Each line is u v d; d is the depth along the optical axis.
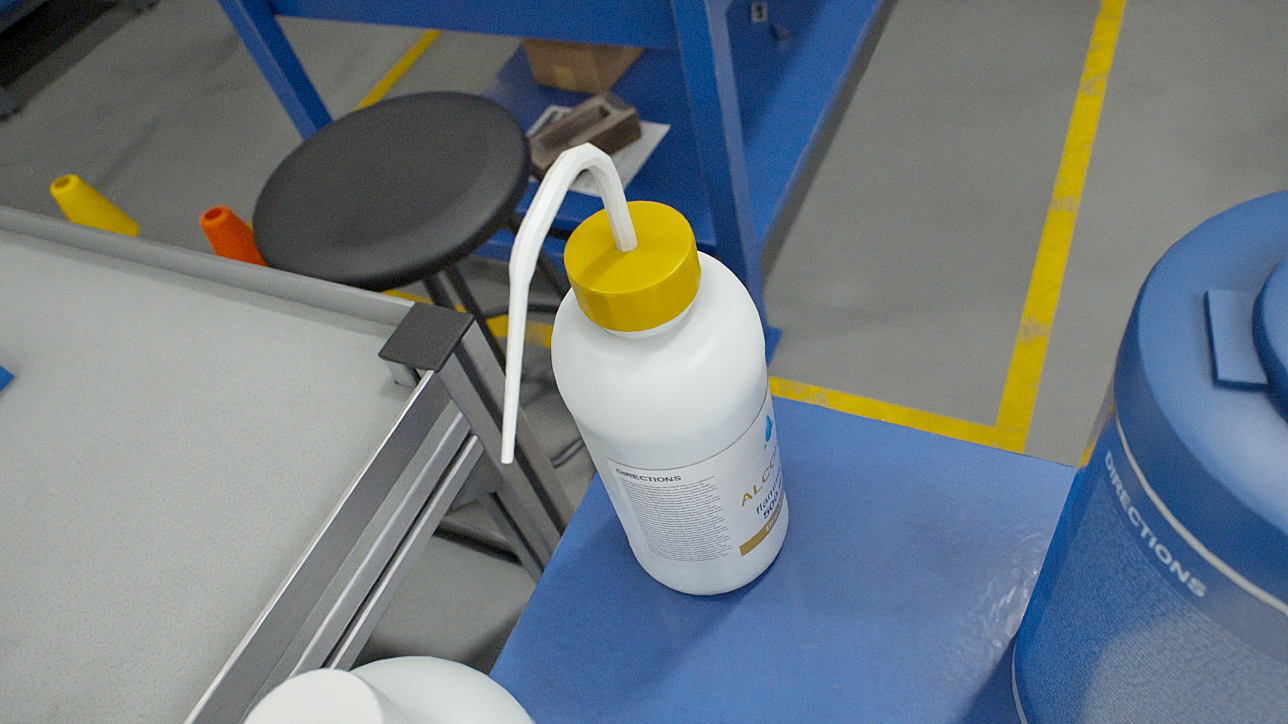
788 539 0.385
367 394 0.482
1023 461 0.388
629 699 0.355
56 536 0.460
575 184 1.643
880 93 2.000
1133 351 0.184
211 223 1.369
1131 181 1.699
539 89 1.859
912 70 2.031
